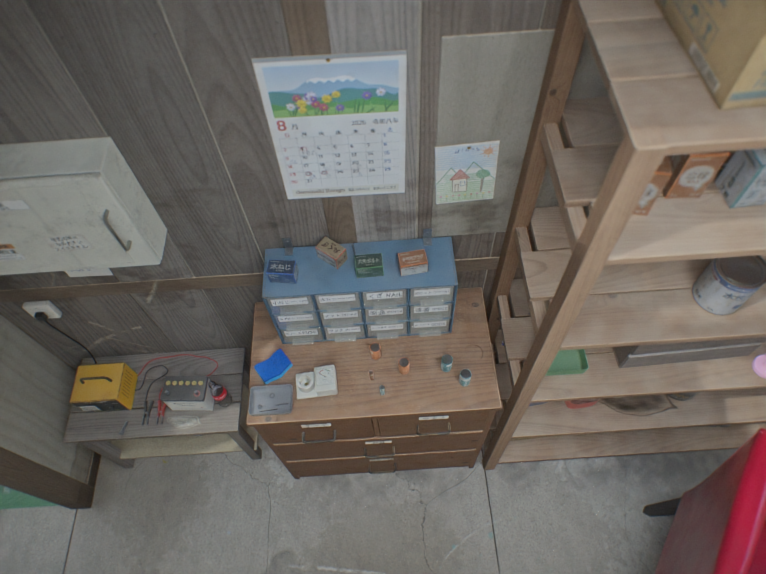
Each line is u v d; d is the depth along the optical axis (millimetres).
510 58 1127
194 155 1312
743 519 1333
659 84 828
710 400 1994
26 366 1994
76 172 1196
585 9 926
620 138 1154
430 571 2173
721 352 1628
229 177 1389
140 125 1227
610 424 1965
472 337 1795
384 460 2153
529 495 2300
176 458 2437
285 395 1719
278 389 1728
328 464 2160
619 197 854
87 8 995
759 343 1606
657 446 2272
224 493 2354
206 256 1662
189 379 2000
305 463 2129
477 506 2287
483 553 2198
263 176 1385
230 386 2106
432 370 1743
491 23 1062
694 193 1057
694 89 820
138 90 1149
